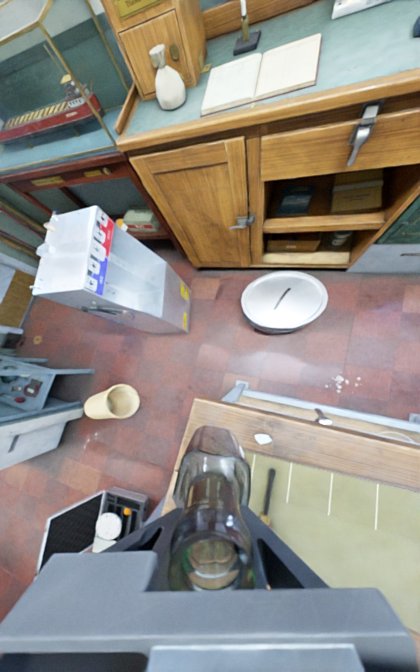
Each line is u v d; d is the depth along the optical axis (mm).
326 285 1211
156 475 1246
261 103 496
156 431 1307
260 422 358
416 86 412
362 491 293
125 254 998
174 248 1596
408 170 712
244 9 488
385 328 1078
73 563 52
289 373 1161
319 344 1151
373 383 1039
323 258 1153
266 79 495
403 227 786
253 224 907
